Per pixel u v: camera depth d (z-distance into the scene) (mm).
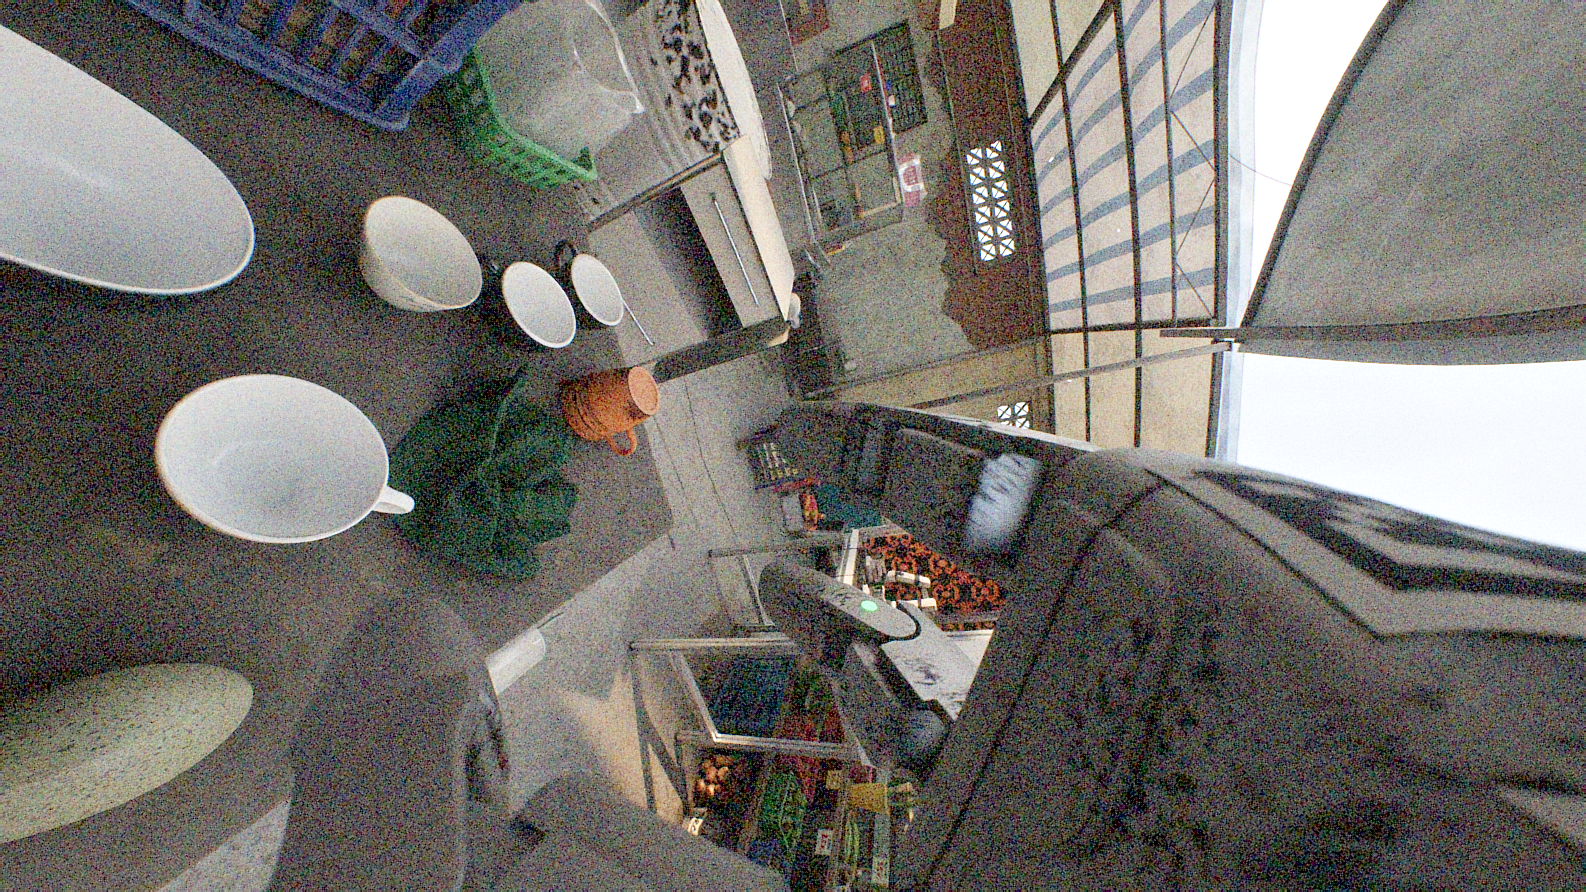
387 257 275
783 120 2052
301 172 232
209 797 167
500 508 331
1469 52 799
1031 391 4365
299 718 206
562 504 398
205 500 174
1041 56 2797
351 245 261
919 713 81
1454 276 742
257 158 211
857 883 1701
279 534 189
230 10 183
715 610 2200
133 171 158
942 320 4359
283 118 223
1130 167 2202
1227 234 1678
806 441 105
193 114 187
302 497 220
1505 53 752
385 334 280
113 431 157
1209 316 1912
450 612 53
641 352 1310
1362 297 915
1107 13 2022
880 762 85
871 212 2131
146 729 129
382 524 265
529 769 1058
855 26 3477
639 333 1253
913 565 1925
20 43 128
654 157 1241
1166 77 1522
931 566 1899
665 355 1306
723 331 1238
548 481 407
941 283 4215
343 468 230
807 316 4770
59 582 140
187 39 188
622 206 1201
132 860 146
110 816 143
